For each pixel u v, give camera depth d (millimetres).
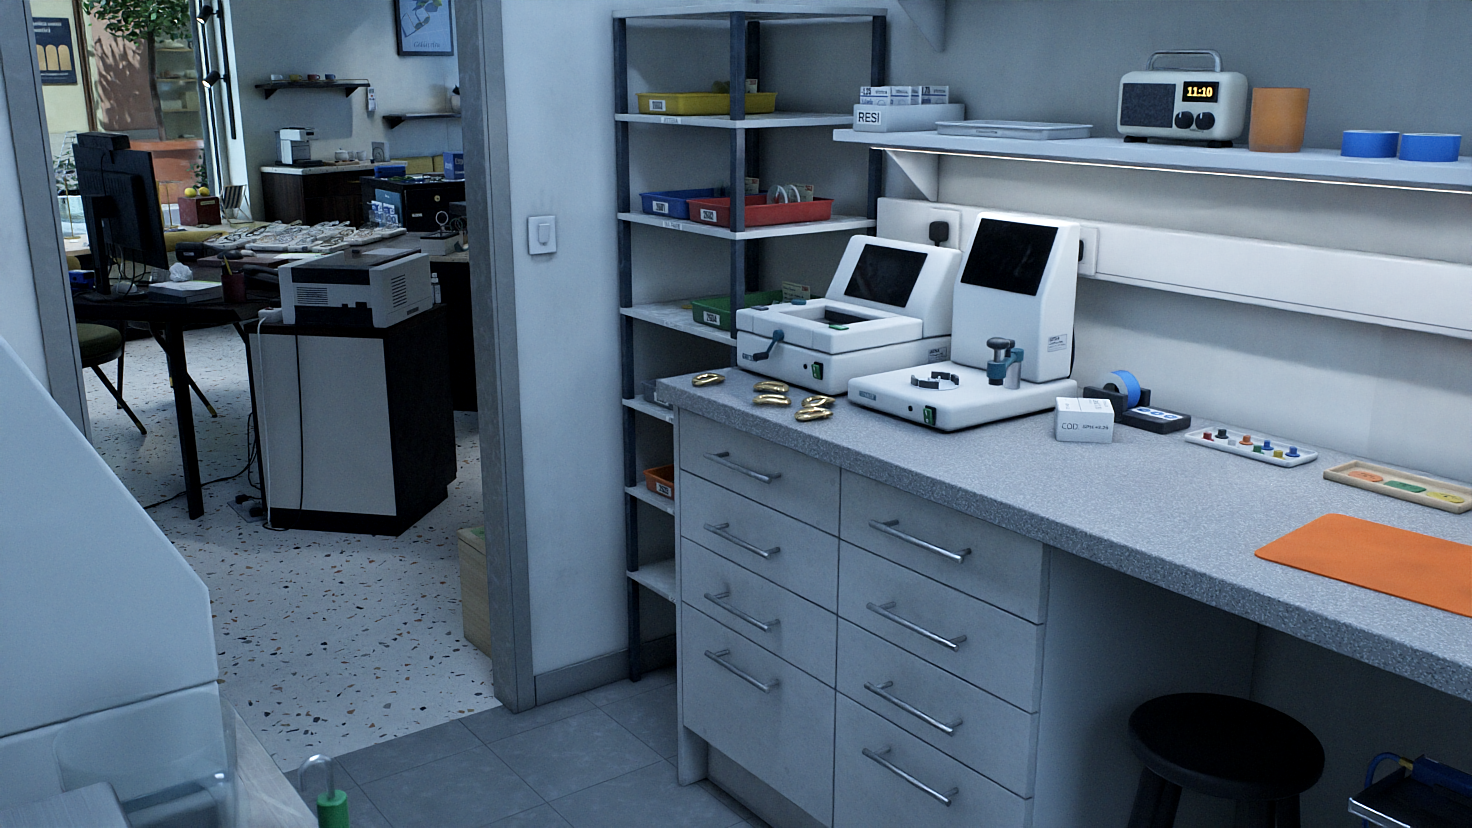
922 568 2053
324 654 3425
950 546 1992
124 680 995
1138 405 2259
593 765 2882
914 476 1974
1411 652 1380
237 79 7961
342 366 4134
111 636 982
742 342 2578
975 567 1955
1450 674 1350
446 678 3290
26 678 953
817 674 2329
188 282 4367
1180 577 1606
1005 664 1937
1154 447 2087
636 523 3160
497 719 3084
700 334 2763
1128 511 1790
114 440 5371
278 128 8246
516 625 3055
